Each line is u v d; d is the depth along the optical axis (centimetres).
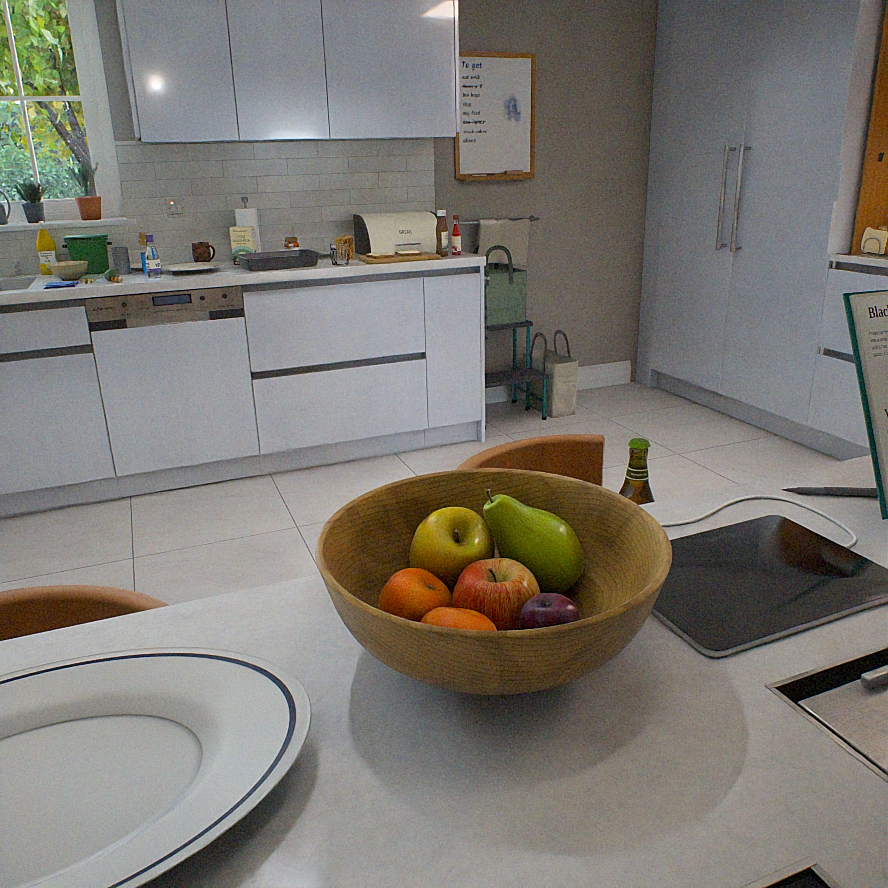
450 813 47.7
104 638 66.7
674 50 394.3
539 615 56.2
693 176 395.9
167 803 48.1
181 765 51.3
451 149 386.5
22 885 42.6
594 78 403.3
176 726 54.9
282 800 49.0
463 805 48.2
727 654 61.7
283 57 312.8
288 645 65.1
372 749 53.1
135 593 89.9
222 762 49.8
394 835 46.2
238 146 348.2
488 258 403.1
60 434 302.1
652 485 322.1
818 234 329.1
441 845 45.4
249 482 337.3
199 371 314.8
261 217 361.6
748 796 48.2
